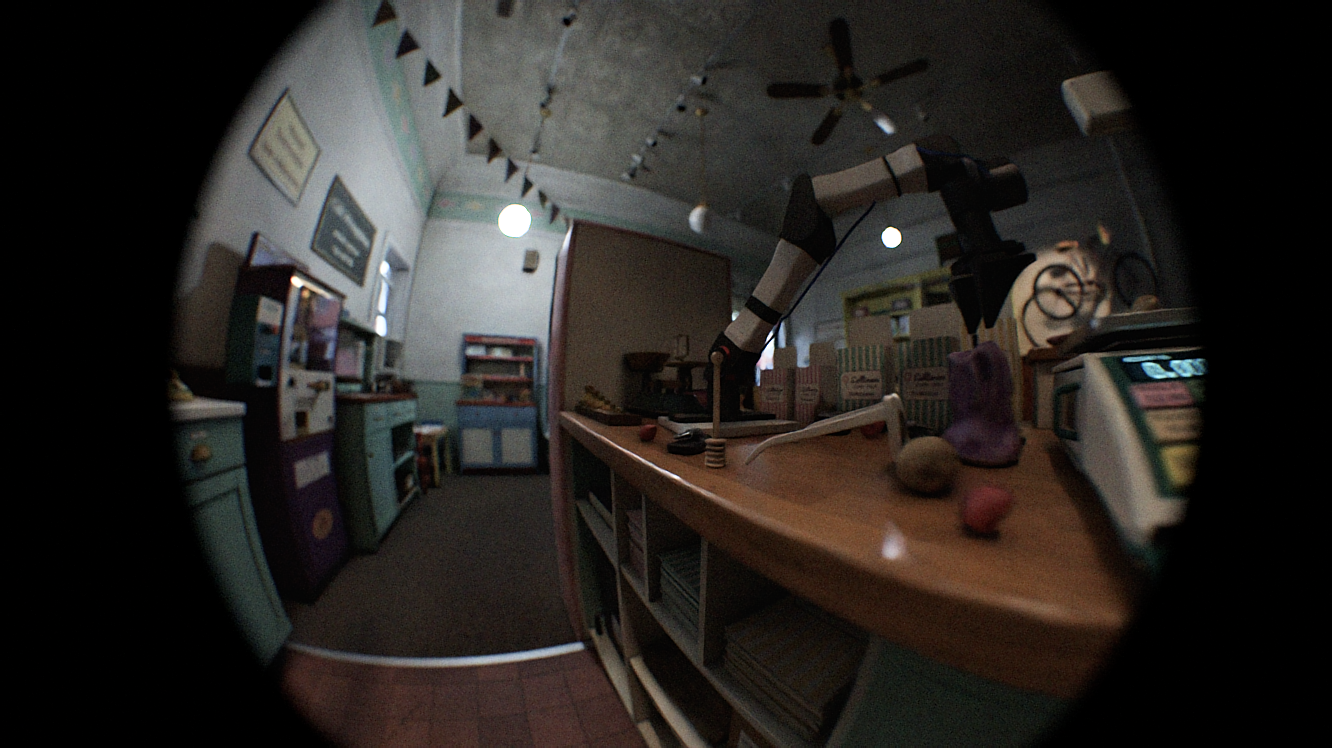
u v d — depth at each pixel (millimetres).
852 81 1445
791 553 137
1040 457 171
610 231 1019
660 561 399
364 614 577
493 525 1718
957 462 145
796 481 225
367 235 1535
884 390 485
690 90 2258
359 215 1342
